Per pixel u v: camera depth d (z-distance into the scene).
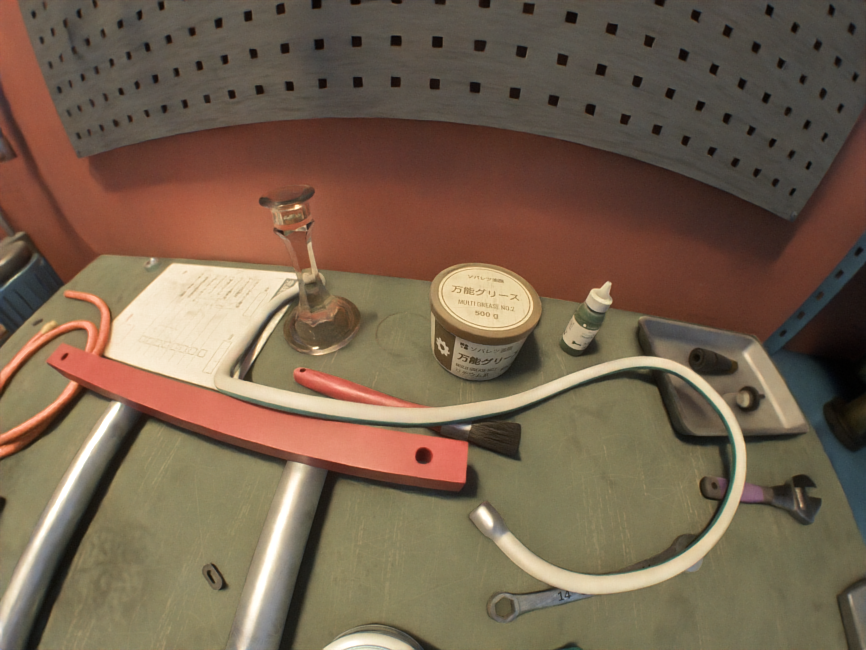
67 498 0.141
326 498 0.213
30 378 0.233
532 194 0.307
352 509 0.210
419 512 0.212
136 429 0.225
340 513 0.206
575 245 0.345
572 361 0.332
